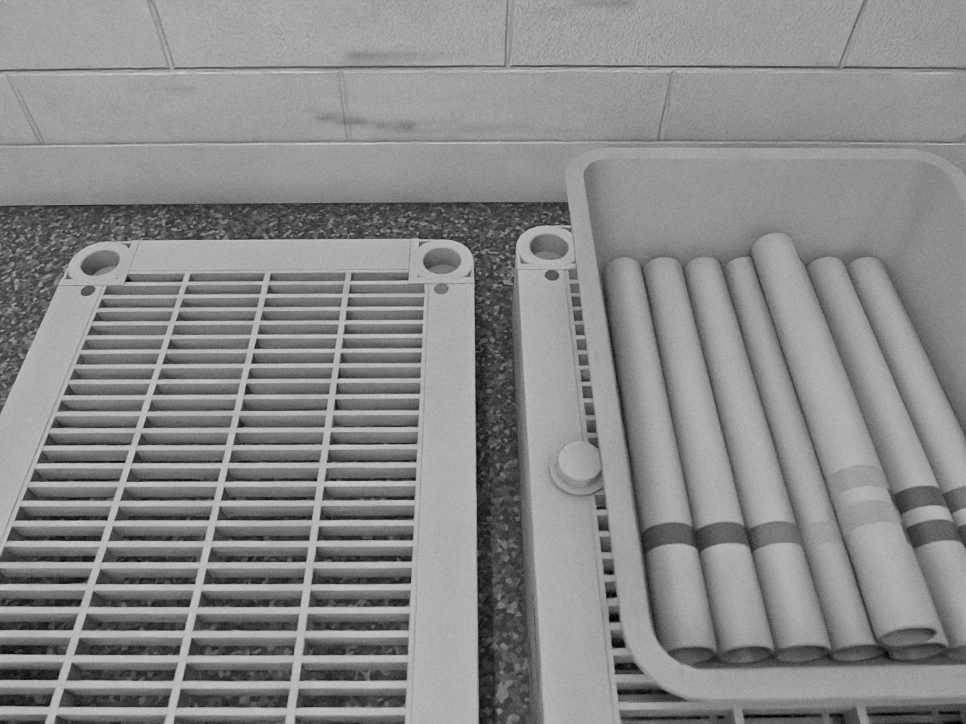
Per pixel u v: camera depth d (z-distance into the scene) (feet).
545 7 2.917
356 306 2.816
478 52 3.057
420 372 2.602
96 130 3.315
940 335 2.365
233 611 2.061
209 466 2.340
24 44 3.008
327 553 2.213
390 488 2.310
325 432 2.416
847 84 3.169
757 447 2.116
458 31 2.989
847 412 2.060
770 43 3.031
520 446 2.636
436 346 2.629
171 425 2.497
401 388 2.564
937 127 3.328
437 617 2.047
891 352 2.359
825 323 2.420
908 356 2.322
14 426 2.423
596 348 1.965
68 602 2.419
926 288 2.447
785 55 3.070
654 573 1.927
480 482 2.692
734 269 2.570
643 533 2.015
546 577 2.034
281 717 1.915
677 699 2.047
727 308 2.444
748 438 2.138
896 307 2.443
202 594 2.105
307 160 3.427
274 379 2.547
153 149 3.374
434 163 3.445
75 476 2.371
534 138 3.367
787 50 3.054
